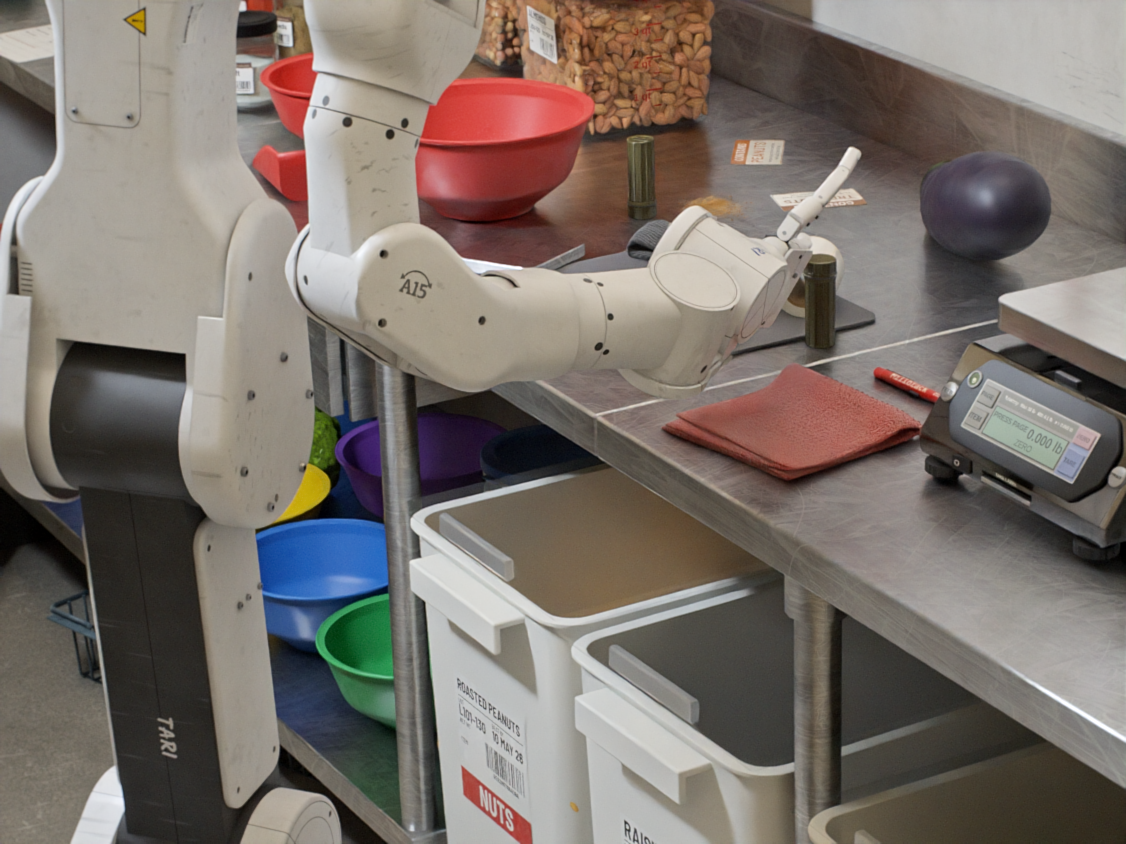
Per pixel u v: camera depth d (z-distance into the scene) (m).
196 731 2.617
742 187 3.340
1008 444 2.504
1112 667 2.264
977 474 2.533
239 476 2.466
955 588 2.394
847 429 2.666
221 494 2.467
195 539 2.539
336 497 4.281
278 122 3.601
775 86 3.649
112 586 2.579
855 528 2.502
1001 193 2.950
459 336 2.360
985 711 2.802
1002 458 2.504
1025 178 2.961
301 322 2.538
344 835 3.904
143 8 2.402
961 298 3.002
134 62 2.417
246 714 2.649
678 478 2.633
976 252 3.013
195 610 2.560
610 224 3.232
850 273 3.075
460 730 3.242
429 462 4.274
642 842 2.907
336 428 4.269
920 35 3.412
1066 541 2.471
